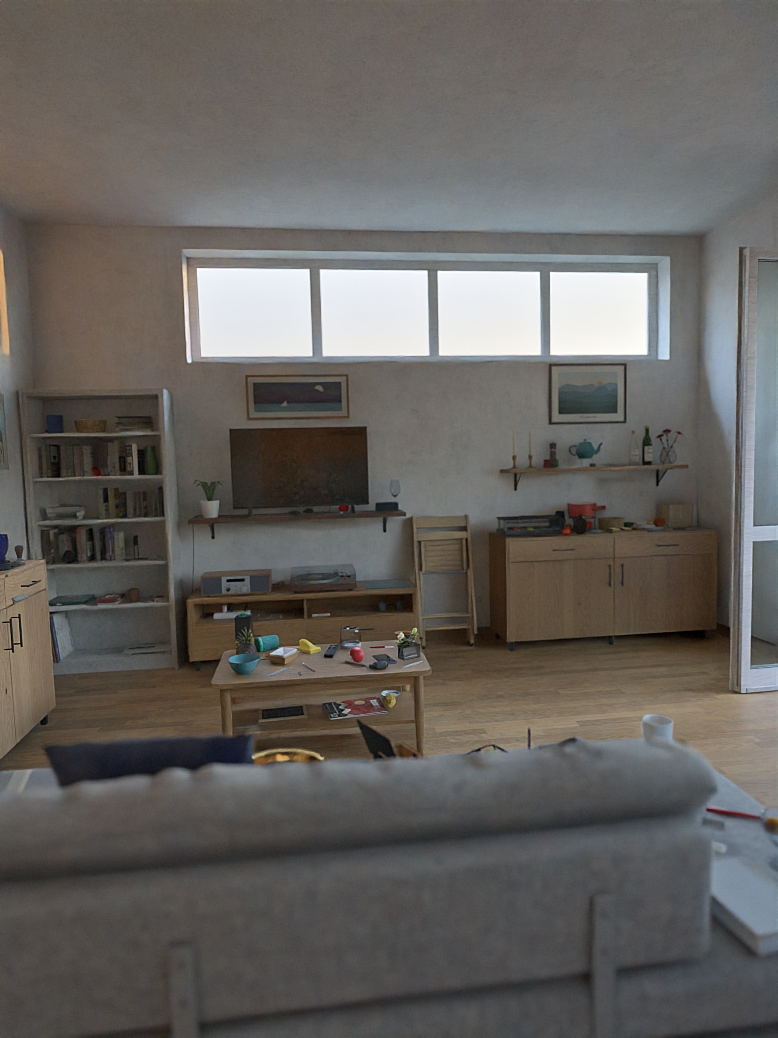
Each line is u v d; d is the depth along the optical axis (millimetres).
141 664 4512
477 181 3968
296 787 1165
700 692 3802
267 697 3903
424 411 4912
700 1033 1251
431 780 1193
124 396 4428
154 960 1078
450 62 2777
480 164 3741
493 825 1210
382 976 1131
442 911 1135
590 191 4160
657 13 2503
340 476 4673
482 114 3201
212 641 4403
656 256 5056
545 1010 1175
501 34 2603
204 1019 1098
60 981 1061
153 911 1071
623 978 1208
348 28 2543
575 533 4811
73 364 4572
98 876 1119
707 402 5070
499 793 1194
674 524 5020
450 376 4917
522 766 1240
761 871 1424
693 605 4827
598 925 1169
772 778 2776
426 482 4956
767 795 2639
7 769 3045
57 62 2708
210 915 1083
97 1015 1073
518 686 3981
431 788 1181
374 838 1186
